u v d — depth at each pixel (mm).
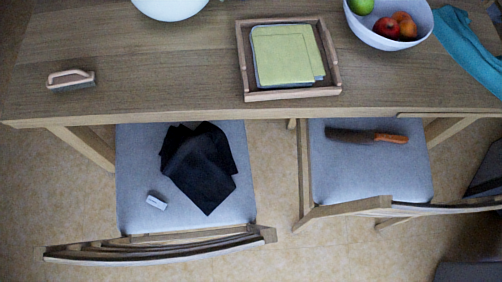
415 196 953
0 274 1235
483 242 1334
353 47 793
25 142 1468
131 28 801
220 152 987
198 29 801
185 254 472
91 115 713
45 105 720
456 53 802
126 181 951
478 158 1488
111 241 769
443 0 879
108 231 1335
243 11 825
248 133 1509
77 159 1445
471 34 787
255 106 727
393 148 1005
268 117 781
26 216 1339
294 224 1367
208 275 1285
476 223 1368
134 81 744
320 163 986
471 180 1445
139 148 988
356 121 1036
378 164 985
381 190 956
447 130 1047
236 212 928
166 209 924
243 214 928
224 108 723
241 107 725
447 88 761
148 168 966
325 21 821
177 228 916
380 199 507
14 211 1344
